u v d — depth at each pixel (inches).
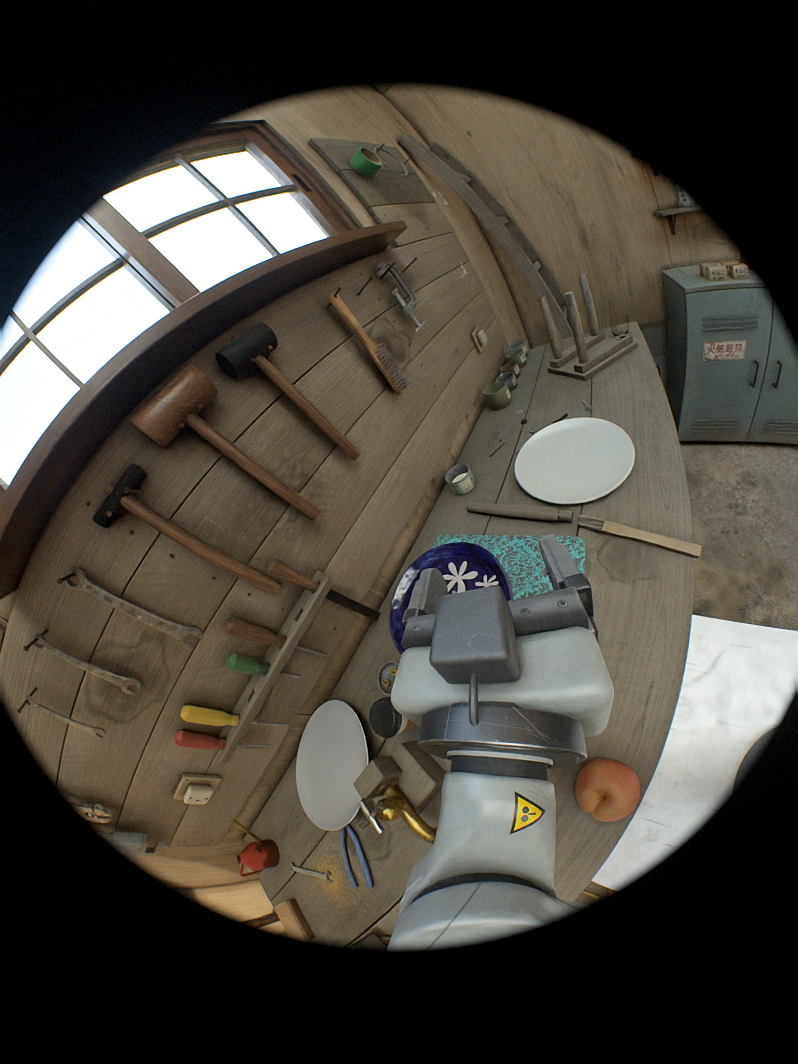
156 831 7.29
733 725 4.84
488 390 32.82
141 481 9.52
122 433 8.90
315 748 17.12
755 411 19.42
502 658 2.65
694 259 15.96
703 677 7.74
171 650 11.19
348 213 16.19
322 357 16.44
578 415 22.28
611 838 4.49
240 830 13.12
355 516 20.19
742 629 7.18
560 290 36.63
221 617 13.42
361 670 20.38
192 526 12.05
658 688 7.86
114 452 8.74
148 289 9.62
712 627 8.75
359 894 6.92
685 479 12.06
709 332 18.14
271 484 13.30
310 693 19.09
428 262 23.18
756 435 21.54
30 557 5.92
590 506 16.39
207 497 12.51
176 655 11.38
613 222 20.49
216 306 9.04
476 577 18.70
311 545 17.62
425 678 3.71
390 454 22.24
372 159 13.38
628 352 21.92
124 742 8.12
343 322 17.13
